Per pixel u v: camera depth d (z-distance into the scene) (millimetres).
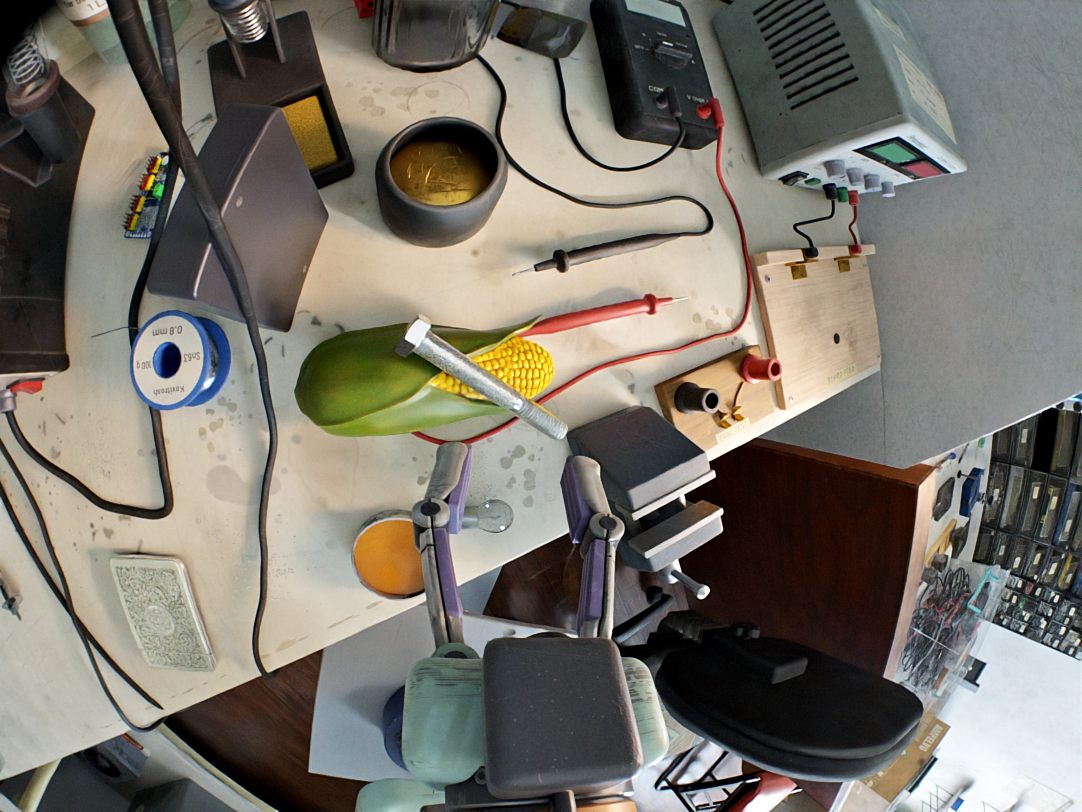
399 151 155
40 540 86
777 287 322
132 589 130
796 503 742
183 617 152
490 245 217
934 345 371
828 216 317
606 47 188
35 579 81
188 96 80
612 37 179
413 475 229
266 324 138
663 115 209
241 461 173
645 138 231
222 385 157
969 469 786
